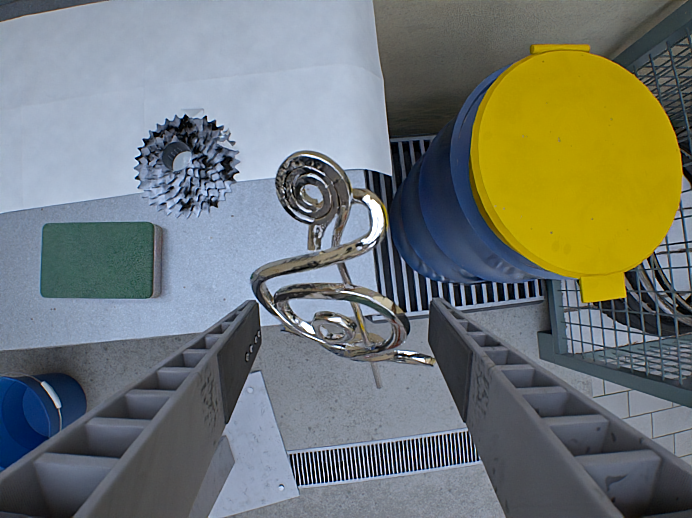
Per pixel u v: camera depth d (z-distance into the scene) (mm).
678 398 759
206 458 94
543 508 63
